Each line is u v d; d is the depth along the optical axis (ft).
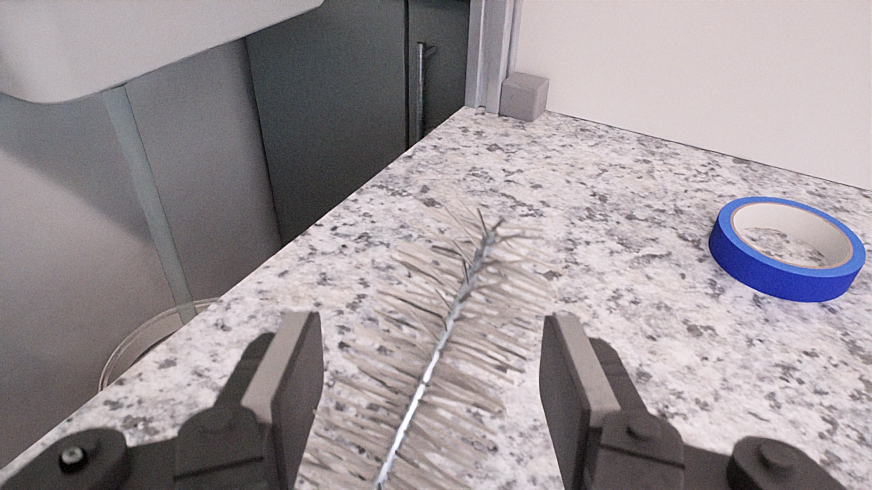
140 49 1.468
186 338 1.194
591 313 1.281
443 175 1.717
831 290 1.306
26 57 1.271
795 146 1.744
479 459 0.997
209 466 0.277
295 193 3.846
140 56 1.477
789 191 1.697
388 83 2.993
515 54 2.004
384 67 2.951
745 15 1.627
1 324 2.707
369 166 3.380
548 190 1.668
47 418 3.088
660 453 0.291
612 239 1.494
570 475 0.354
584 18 1.846
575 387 0.347
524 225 1.532
